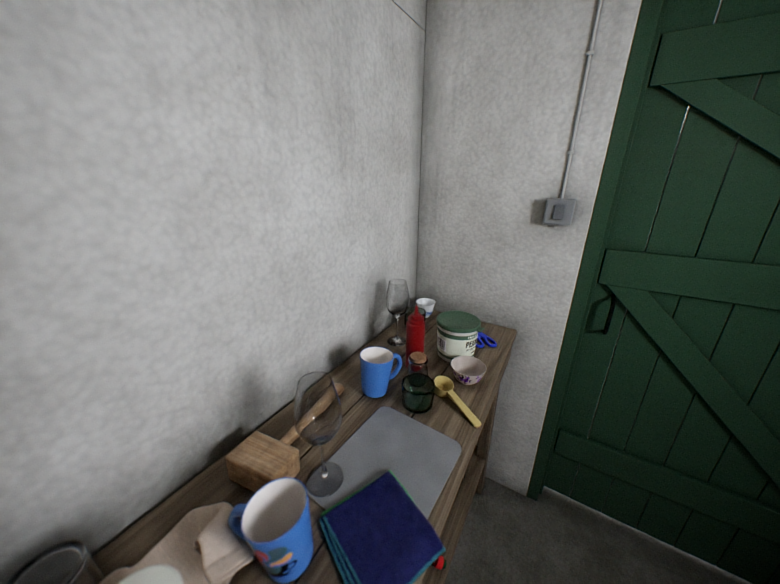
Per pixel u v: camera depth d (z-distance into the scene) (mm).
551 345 1098
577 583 1066
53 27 340
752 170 775
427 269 1280
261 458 548
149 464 513
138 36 403
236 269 585
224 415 621
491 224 1086
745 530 994
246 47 525
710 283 863
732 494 990
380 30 821
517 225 1040
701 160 817
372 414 729
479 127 1014
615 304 983
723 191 813
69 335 398
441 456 616
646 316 968
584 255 965
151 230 455
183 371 534
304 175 687
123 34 390
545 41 858
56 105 352
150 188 444
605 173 877
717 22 736
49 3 335
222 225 546
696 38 746
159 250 468
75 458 427
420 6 967
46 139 351
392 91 920
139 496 509
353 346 992
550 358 1114
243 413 662
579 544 1179
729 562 1066
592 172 888
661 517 1144
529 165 969
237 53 514
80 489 438
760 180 773
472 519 1265
